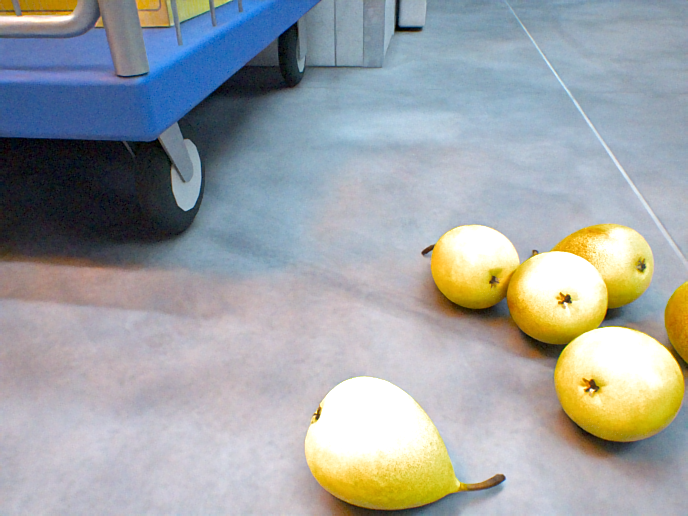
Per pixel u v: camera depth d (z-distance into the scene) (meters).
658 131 0.780
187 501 0.317
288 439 0.351
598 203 0.604
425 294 0.475
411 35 1.411
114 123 0.393
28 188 0.694
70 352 0.429
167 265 0.530
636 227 0.558
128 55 0.365
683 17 1.483
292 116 0.896
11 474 0.337
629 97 0.915
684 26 1.383
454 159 0.722
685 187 0.629
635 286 0.409
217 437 0.354
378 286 0.488
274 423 0.362
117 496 0.321
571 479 0.319
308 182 0.678
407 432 0.277
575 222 0.571
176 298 0.484
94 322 0.459
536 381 0.385
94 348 0.432
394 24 1.413
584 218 0.577
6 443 0.357
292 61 0.979
